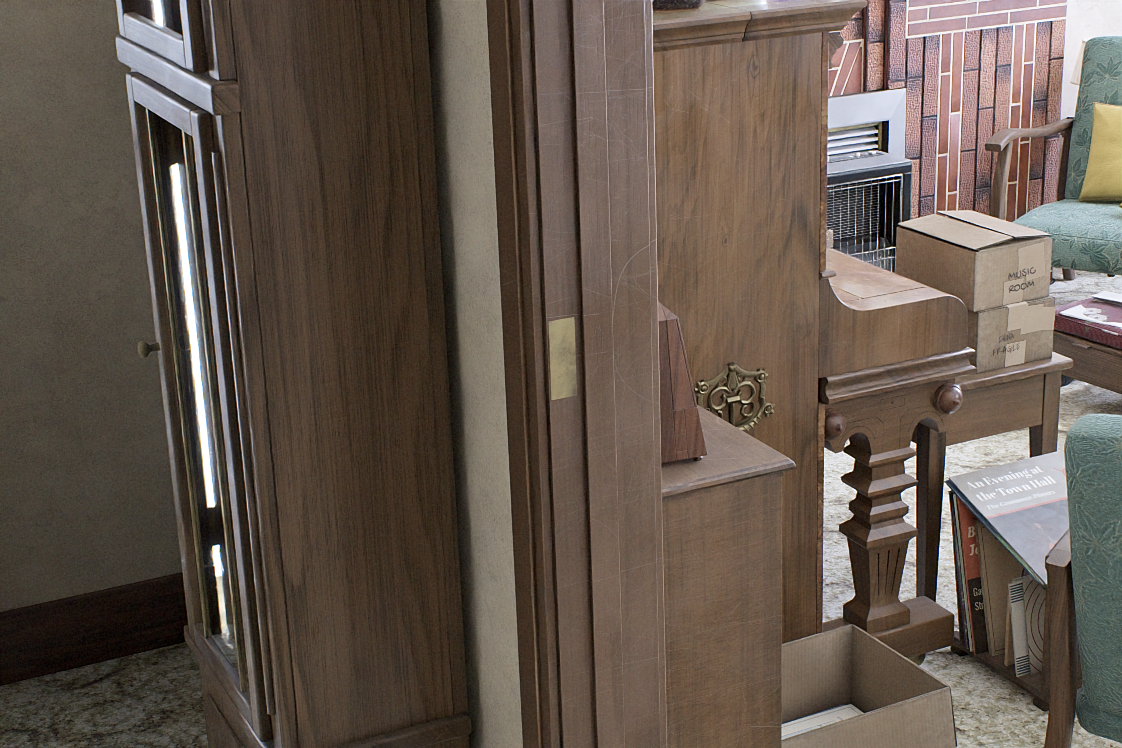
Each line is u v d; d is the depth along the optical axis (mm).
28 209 3496
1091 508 2687
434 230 2160
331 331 2138
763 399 3217
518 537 2119
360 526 2226
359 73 2066
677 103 2997
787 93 3084
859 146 5660
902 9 5587
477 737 2425
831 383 3287
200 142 2051
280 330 2110
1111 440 2616
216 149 2051
